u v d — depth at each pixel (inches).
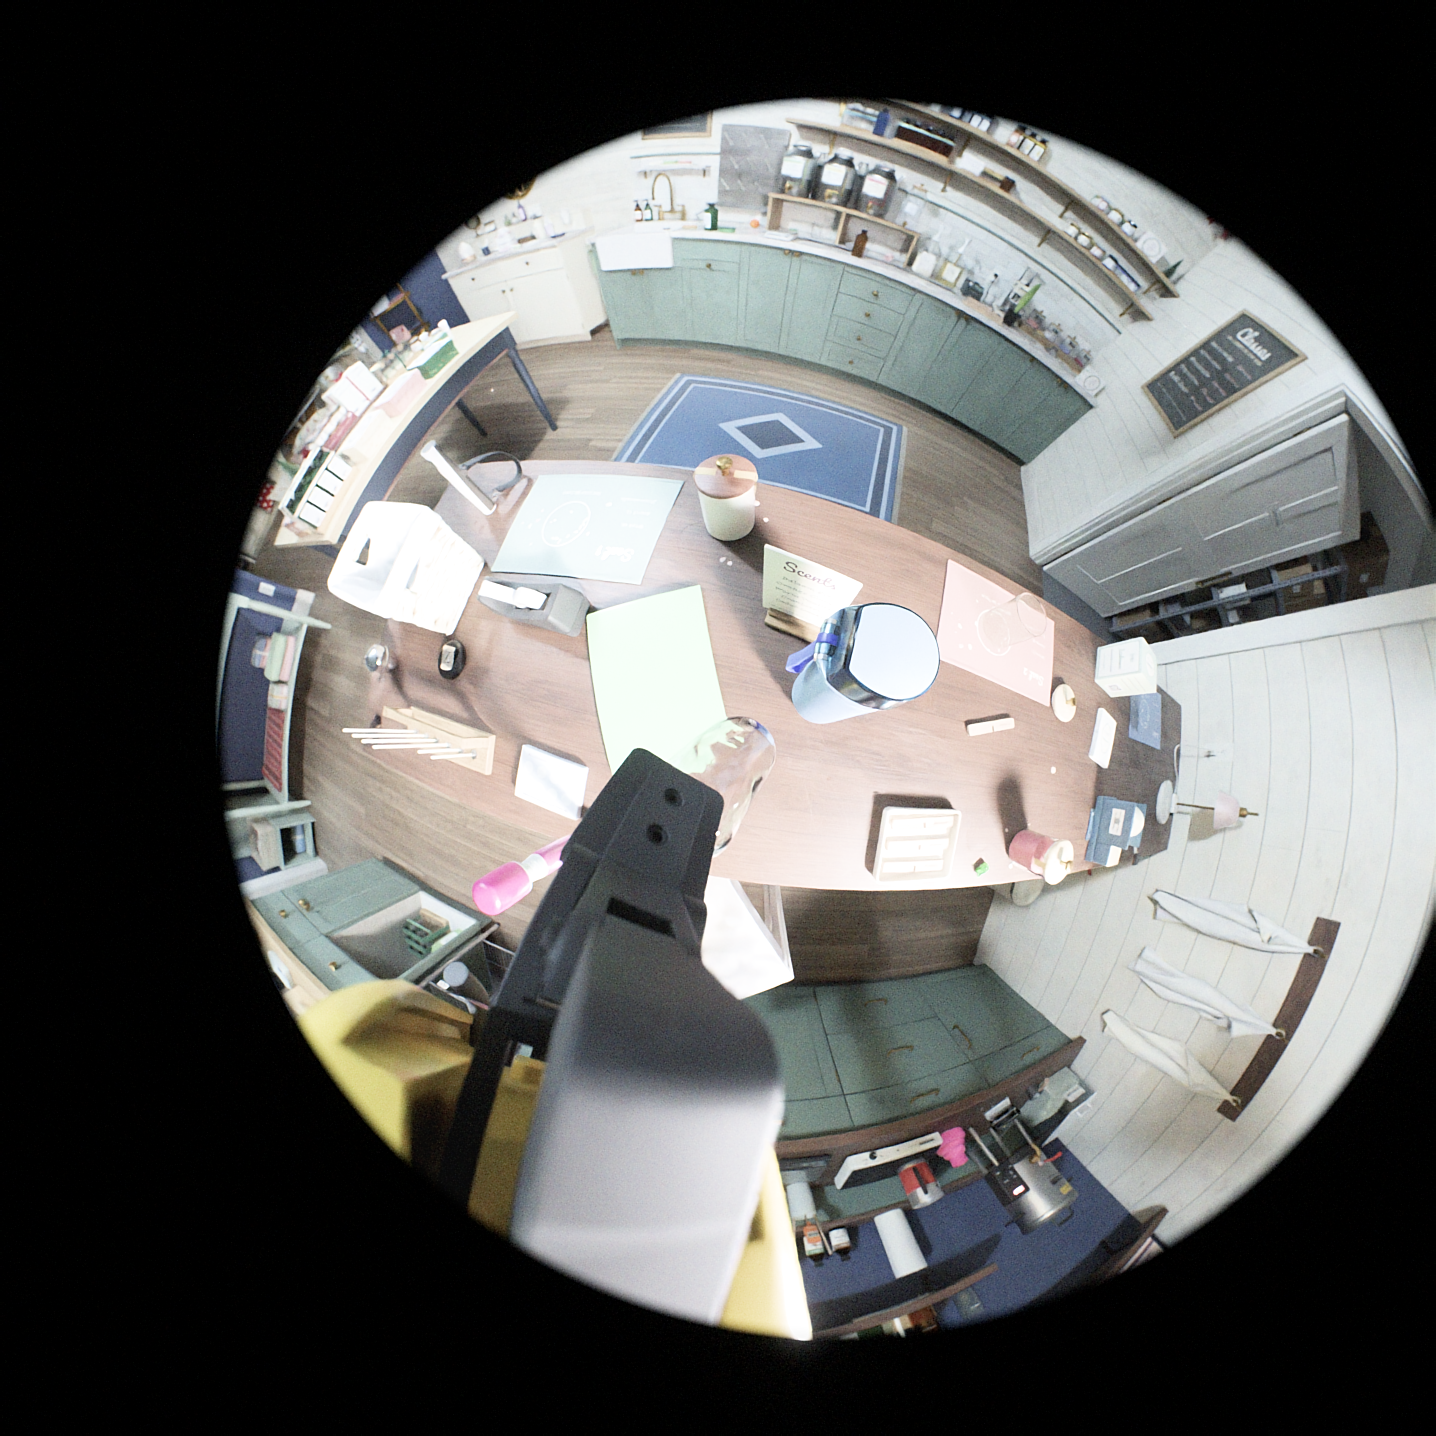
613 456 42.20
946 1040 33.59
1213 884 21.06
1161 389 23.88
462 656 9.73
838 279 28.20
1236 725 22.85
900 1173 13.11
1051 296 25.34
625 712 12.79
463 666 9.92
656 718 13.24
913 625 6.59
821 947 50.46
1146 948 25.85
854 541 16.94
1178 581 50.54
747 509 12.98
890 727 16.95
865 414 59.40
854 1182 12.36
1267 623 17.94
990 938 58.02
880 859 15.62
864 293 31.37
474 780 10.05
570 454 38.98
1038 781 20.22
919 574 18.06
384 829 22.40
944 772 17.81
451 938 22.30
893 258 26.67
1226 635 24.38
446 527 6.61
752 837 14.61
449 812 30.55
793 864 15.10
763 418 51.70
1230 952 14.90
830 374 57.22
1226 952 15.37
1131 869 34.37
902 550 17.83
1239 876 17.90
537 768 11.13
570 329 29.06
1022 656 20.09
